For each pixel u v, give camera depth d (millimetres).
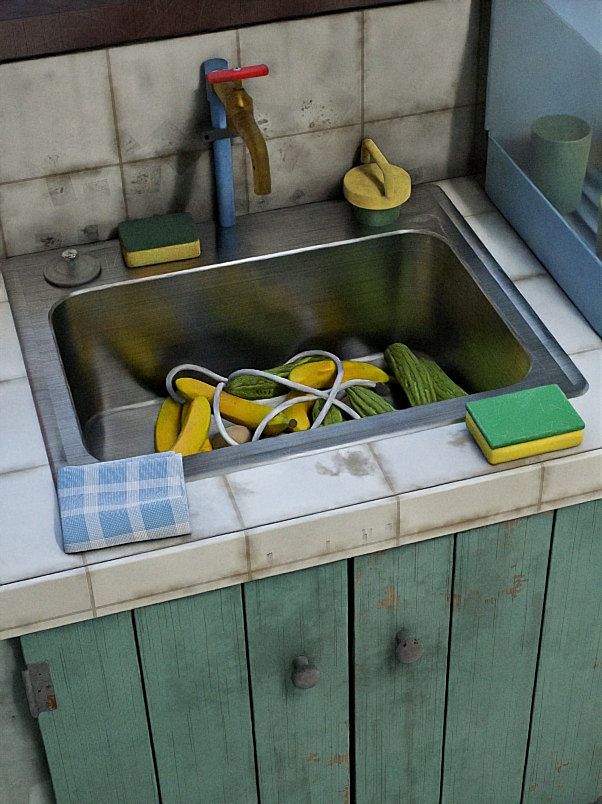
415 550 1410
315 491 1358
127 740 1455
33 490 1369
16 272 1665
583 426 1381
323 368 1686
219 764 1523
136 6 1538
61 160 1638
